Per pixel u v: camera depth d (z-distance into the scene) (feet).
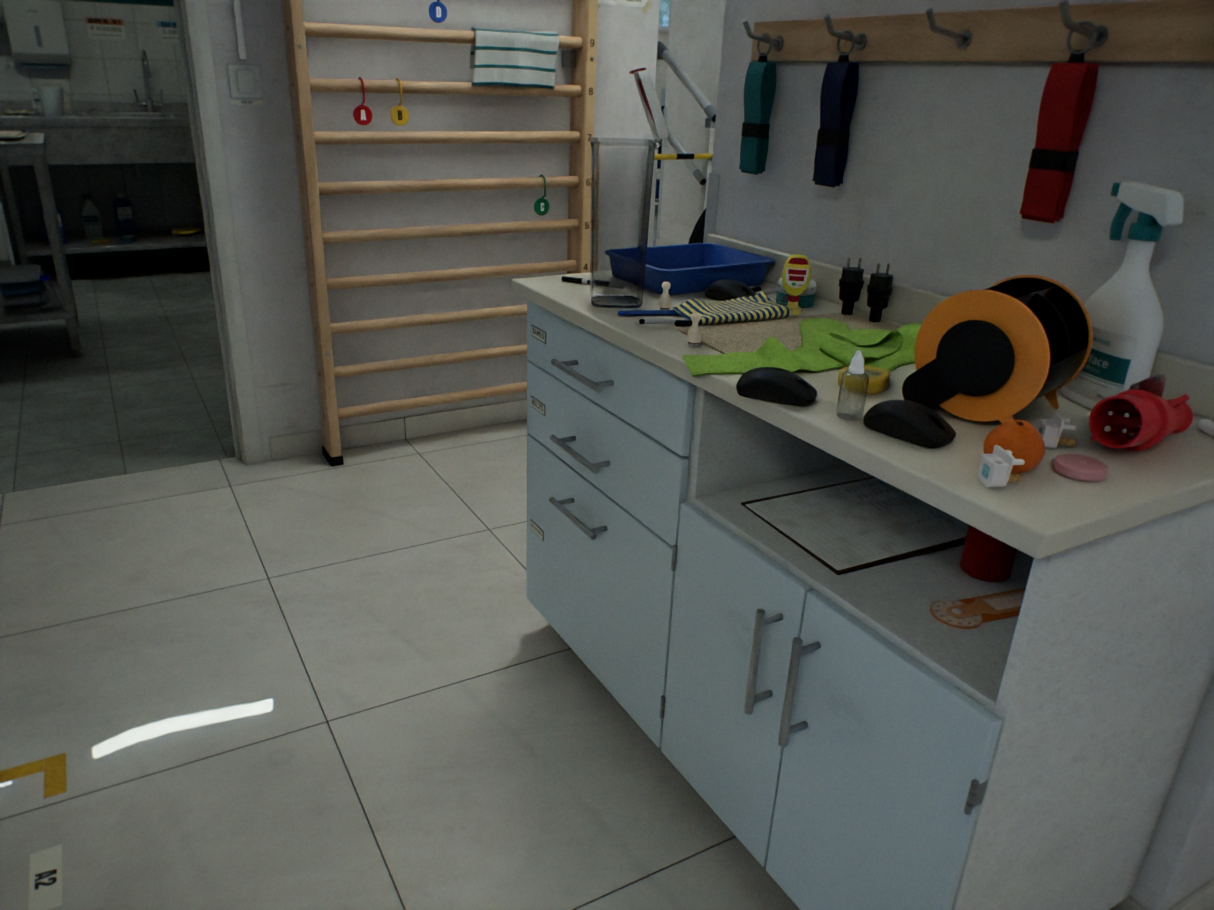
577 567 5.743
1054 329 3.380
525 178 9.376
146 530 7.968
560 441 5.354
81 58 17.110
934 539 4.128
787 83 5.468
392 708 5.842
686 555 4.556
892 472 3.109
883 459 3.138
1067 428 3.191
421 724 5.707
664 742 5.099
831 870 3.931
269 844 4.791
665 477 4.610
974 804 3.159
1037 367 3.238
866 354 4.155
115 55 17.353
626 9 9.586
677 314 4.915
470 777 5.290
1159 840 4.159
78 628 6.562
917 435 3.226
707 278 5.455
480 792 5.182
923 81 4.605
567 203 10.073
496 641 6.566
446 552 7.761
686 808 5.115
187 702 5.837
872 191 5.022
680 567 4.627
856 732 3.633
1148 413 3.103
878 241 5.044
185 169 18.643
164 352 12.891
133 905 4.420
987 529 2.799
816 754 3.888
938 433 3.219
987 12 4.172
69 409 10.674
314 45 8.247
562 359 5.435
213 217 8.329
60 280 12.142
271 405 9.264
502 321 10.211
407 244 9.349
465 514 8.440
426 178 9.196
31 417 10.400
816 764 3.899
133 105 17.742
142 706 5.788
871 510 4.390
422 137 8.680
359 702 5.888
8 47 16.518
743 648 4.245
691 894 4.576
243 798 5.086
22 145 11.314
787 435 4.667
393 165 8.987
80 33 16.963
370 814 5.005
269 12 7.976
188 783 5.180
